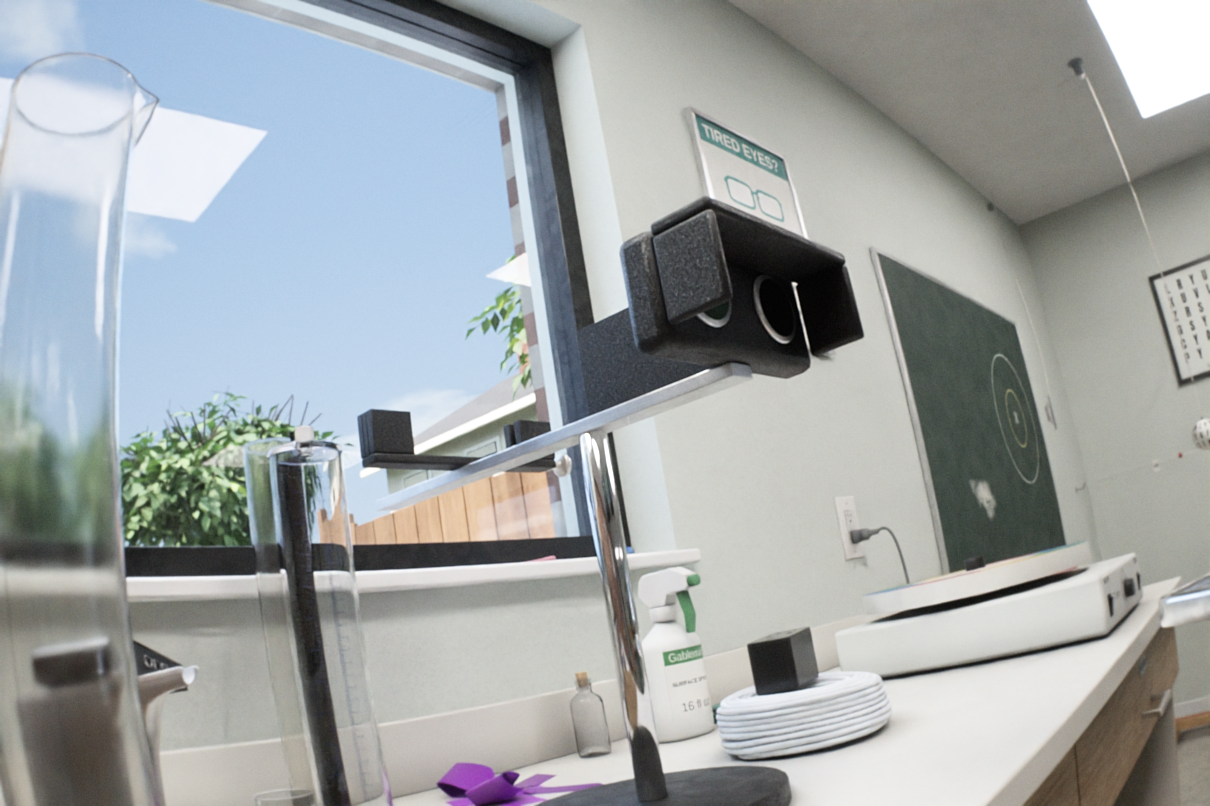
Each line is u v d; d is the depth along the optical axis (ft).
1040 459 9.607
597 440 2.140
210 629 2.484
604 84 4.952
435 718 2.937
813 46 7.481
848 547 5.500
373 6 4.213
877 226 7.547
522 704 3.238
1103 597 3.103
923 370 7.290
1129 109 9.043
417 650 3.046
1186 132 9.700
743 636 4.471
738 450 4.892
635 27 5.429
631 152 4.947
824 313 2.050
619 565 2.073
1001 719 2.208
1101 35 7.290
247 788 2.338
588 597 3.748
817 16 7.023
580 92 4.935
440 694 3.059
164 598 2.324
